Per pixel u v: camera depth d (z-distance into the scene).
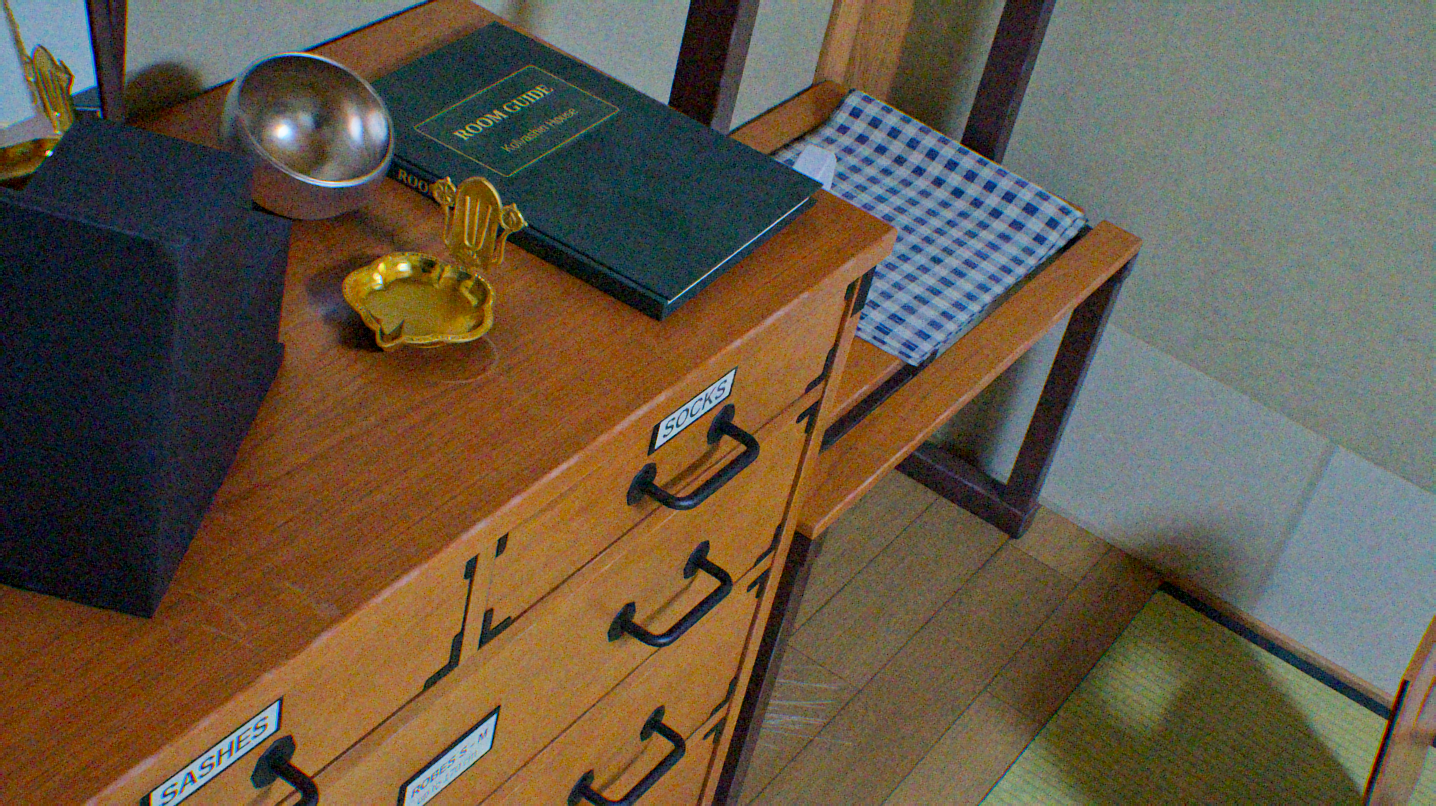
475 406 1.218
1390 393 2.201
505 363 1.258
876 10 2.342
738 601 1.647
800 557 1.743
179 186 0.959
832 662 2.221
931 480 2.491
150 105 1.412
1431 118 2.048
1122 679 2.301
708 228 1.400
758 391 1.442
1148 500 2.434
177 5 1.384
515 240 1.361
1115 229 2.226
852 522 2.419
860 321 1.963
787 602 1.775
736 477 1.493
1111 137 2.257
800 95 2.355
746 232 1.407
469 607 1.205
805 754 2.104
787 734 2.121
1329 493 2.294
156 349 0.924
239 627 1.036
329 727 1.128
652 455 1.332
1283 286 2.217
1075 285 2.115
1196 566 2.436
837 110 2.256
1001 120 2.225
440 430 1.194
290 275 1.283
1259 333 2.258
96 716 0.971
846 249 1.448
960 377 1.937
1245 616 2.417
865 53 2.375
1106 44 2.213
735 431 1.401
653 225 1.388
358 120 1.358
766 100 2.282
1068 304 2.083
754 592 1.672
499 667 1.292
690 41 1.573
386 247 1.329
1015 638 2.316
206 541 1.080
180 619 1.032
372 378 1.219
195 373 0.979
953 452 2.568
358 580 1.081
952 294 2.039
